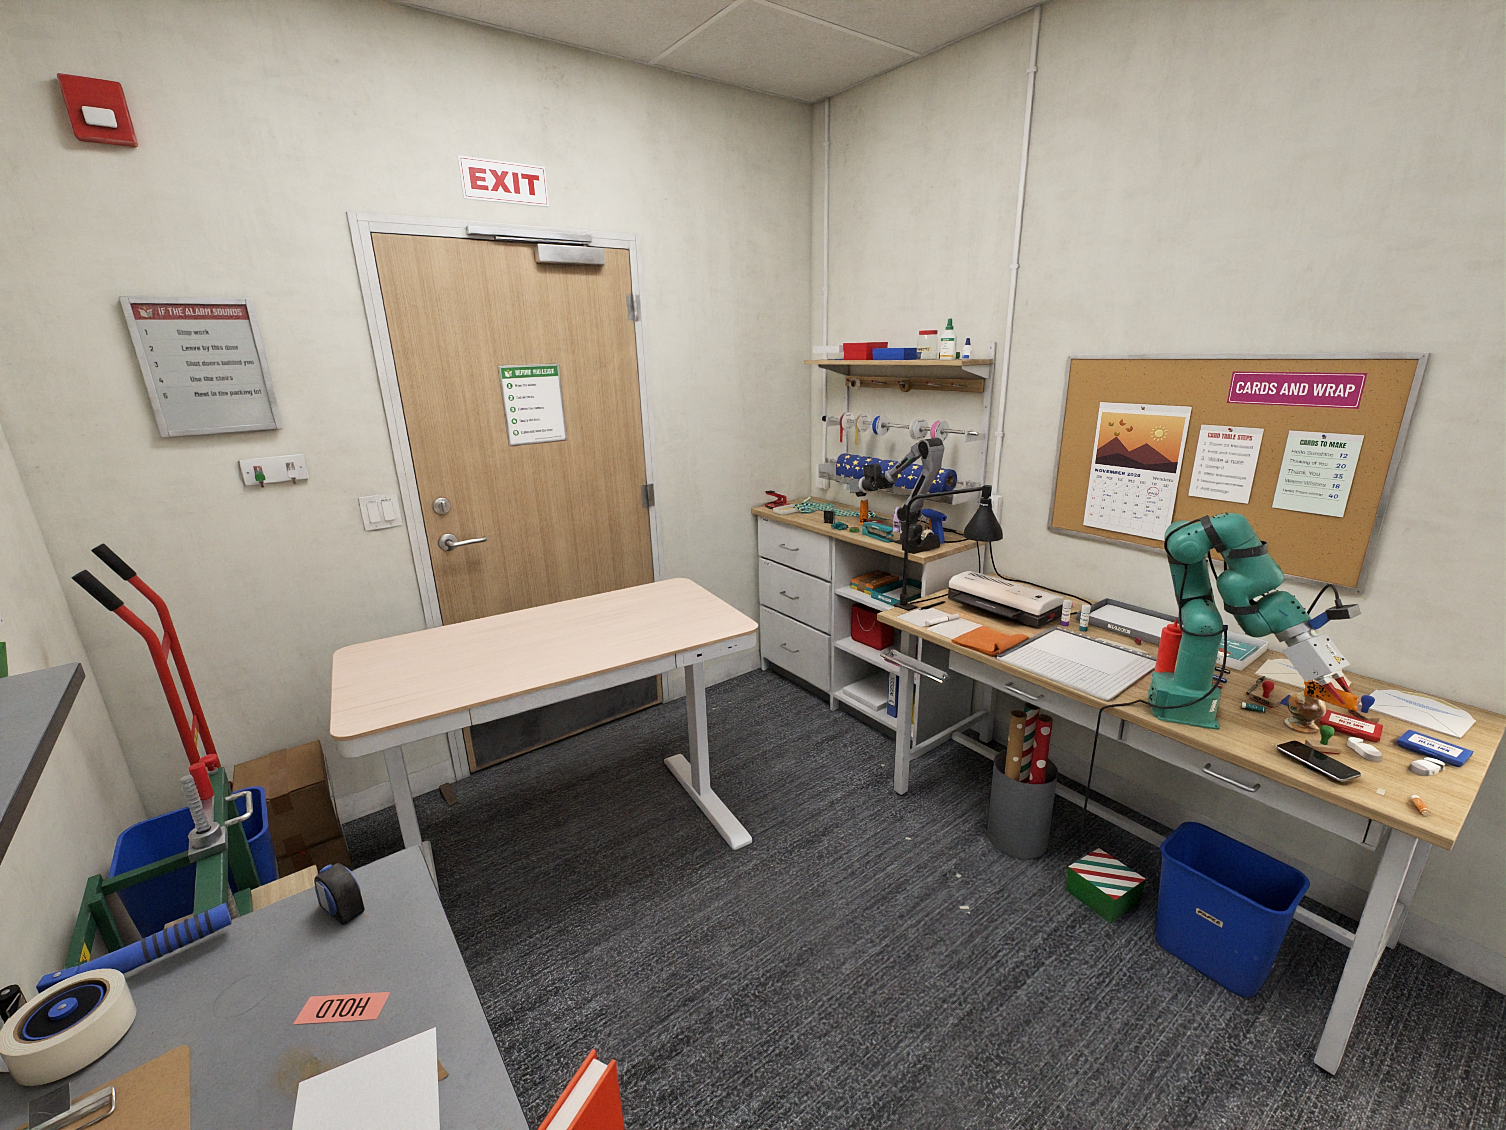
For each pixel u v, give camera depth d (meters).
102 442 1.877
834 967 1.874
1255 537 1.498
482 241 2.326
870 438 3.139
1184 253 1.984
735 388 3.116
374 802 2.559
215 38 1.825
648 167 2.626
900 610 2.371
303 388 2.126
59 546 1.874
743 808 2.526
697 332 2.927
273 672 2.259
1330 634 1.892
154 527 1.987
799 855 2.287
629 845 2.354
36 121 1.670
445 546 2.482
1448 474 1.639
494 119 2.270
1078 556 2.442
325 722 2.393
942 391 2.765
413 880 1.029
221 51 1.838
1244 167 1.831
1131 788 2.459
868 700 3.014
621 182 2.577
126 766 2.065
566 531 2.766
